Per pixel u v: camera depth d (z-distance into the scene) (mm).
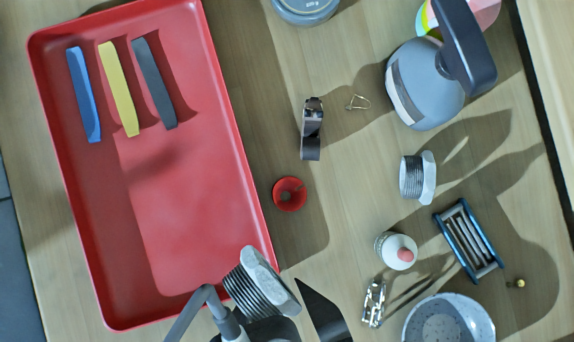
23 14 797
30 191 790
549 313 784
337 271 787
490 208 789
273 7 790
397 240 711
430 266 787
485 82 547
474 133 792
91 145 789
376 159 791
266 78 794
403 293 786
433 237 788
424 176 739
